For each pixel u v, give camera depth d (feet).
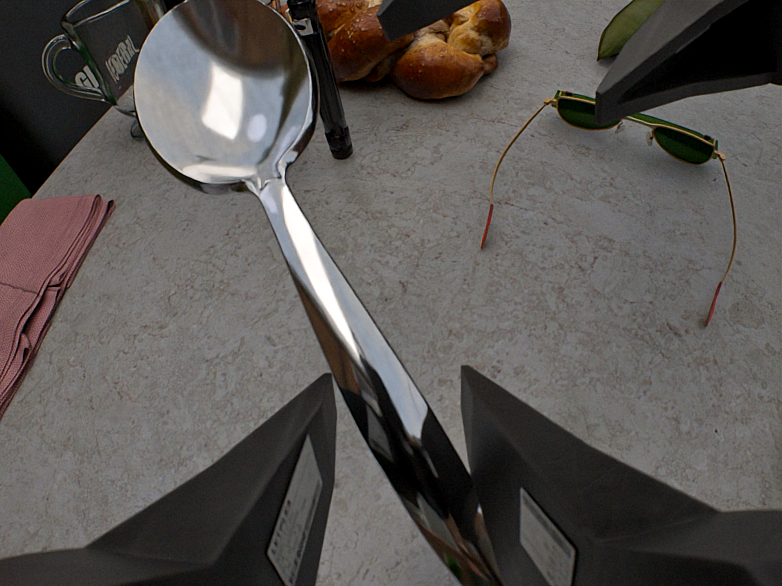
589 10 1.371
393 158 1.025
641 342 0.723
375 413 0.283
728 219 0.831
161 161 0.328
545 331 0.759
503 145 1.009
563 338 0.747
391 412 0.282
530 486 0.190
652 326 0.735
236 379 0.780
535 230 0.871
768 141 0.947
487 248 0.862
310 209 0.972
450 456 0.283
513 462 0.209
